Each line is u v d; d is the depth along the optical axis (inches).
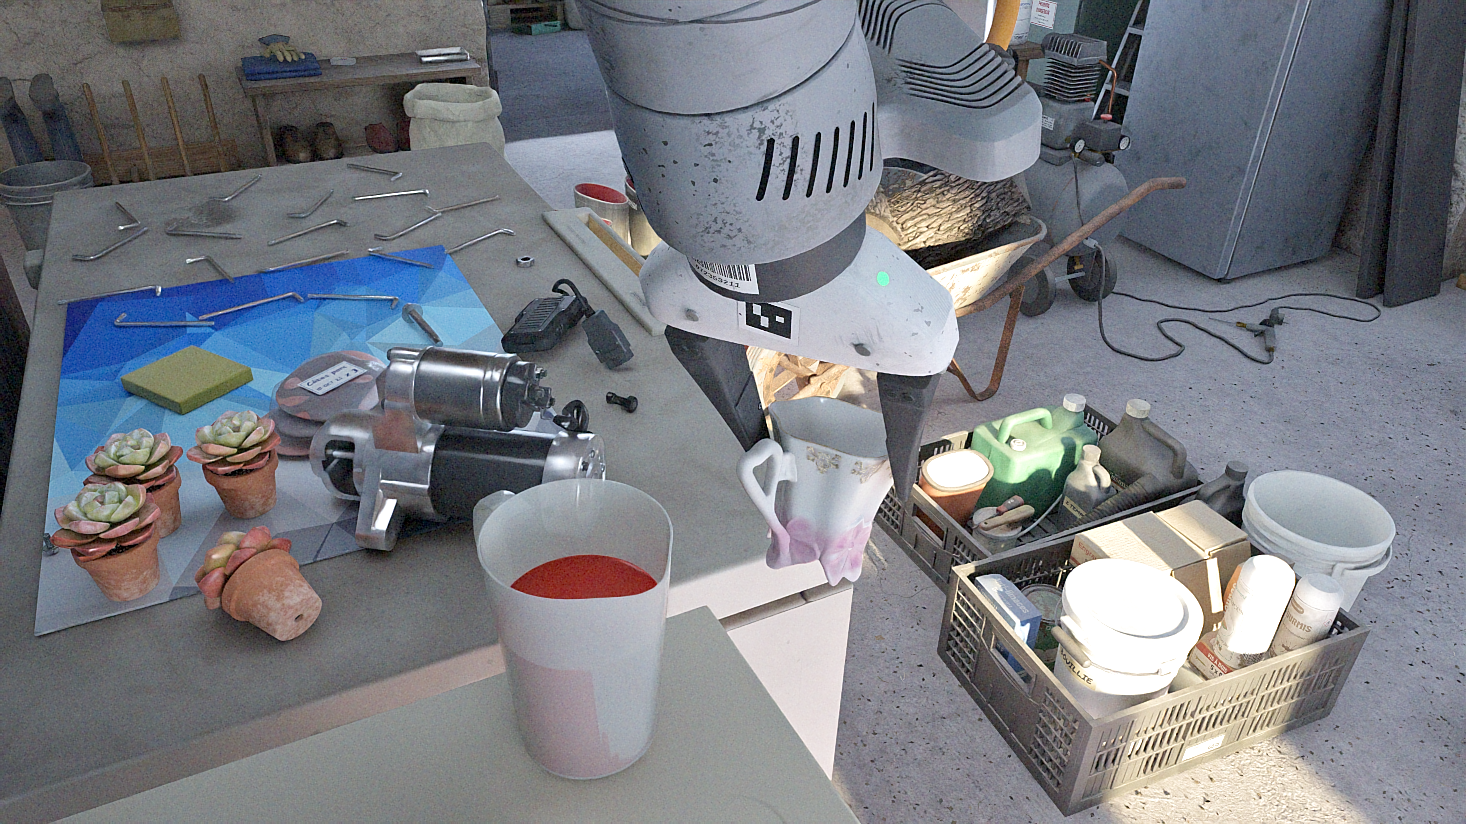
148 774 28.09
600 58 9.97
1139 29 158.45
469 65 162.12
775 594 36.75
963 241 102.93
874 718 72.69
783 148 10.11
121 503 31.89
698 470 39.86
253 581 30.70
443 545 35.58
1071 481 87.76
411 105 149.63
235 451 34.76
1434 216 133.38
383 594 33.38
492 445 34.65
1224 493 83.20
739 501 38.19
